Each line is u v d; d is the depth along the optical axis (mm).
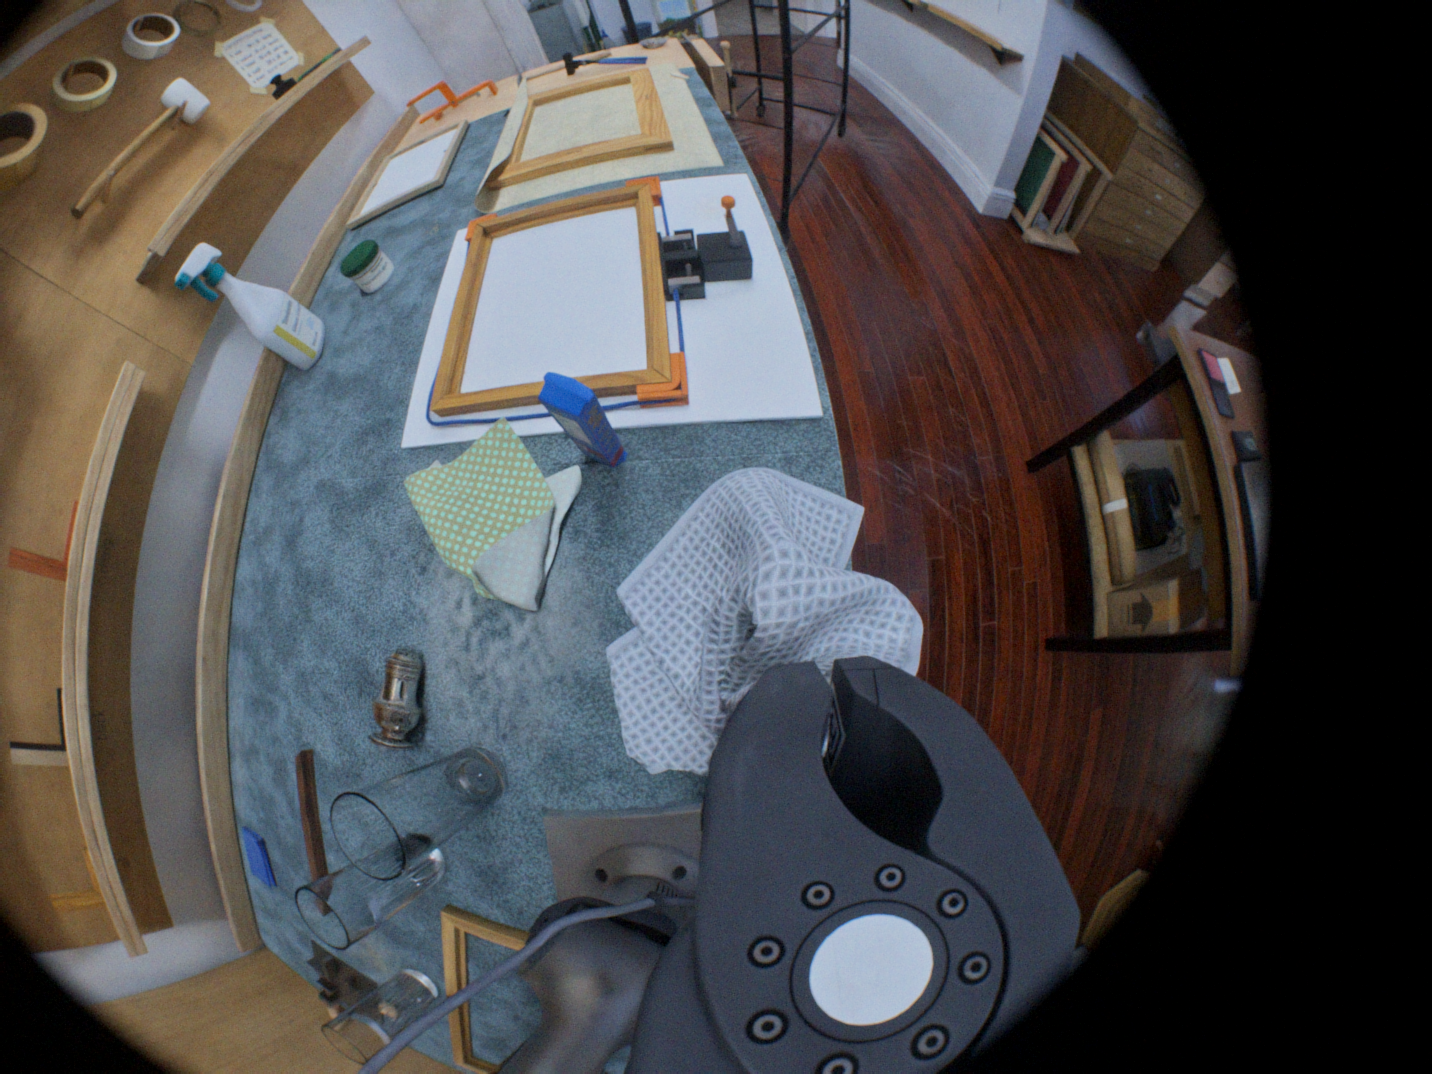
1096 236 594
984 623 733
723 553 274
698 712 245
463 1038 176
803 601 177
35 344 207
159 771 322
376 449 459
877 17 869
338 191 717
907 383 1010
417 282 537
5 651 150
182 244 398
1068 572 621
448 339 434
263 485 536
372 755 346
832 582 181
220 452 529
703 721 246
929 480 916
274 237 585
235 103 391
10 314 161
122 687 305
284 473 519
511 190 540
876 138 1290
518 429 390
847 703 86
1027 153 585
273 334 484
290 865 332
